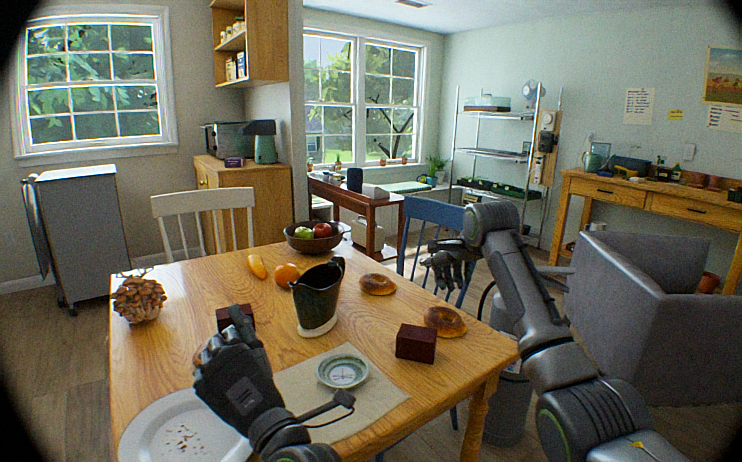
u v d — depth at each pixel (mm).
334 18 3210
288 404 584
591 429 333
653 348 1060
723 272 2269
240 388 451
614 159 2590
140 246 2756
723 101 2101
